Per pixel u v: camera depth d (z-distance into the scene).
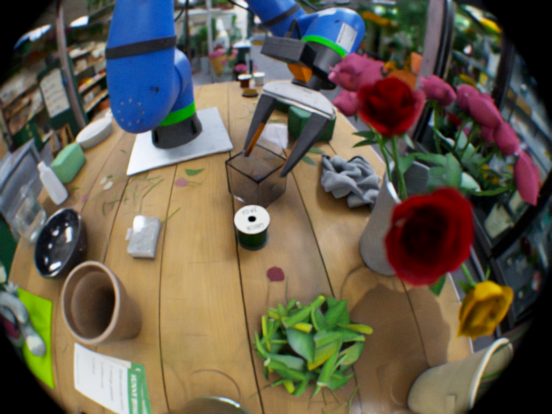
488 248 0.930
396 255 0.112
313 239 0.349
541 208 0.367
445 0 0.577
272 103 0.366
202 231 0.356
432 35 1.040
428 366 0.172
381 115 0.124
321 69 0.293
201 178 0.445
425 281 0.099
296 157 0.344
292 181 0.443
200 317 0.256
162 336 0.228
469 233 0.078
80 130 2.256
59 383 0.093
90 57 2.045
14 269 0.211
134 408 0.129
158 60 0.231
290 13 0.322
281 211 0.389
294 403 0.171
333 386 0.173
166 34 0.213
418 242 0.097
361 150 0.535
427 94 0.213
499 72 0.503
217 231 0.357
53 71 1.335
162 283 0.286
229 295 0.282
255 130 0.376
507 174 0.104
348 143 0.554
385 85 0.116
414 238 0.120
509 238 0.720
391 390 0.162
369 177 0.413
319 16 0.282
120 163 0.490
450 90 0.189
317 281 0.299
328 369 0.174
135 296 0.264
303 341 0.211
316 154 0.510
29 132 1.975
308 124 0.332
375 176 0.405
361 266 0.313
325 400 0.169
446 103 0.205
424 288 0.272
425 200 0.096
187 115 0.485
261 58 5.563
